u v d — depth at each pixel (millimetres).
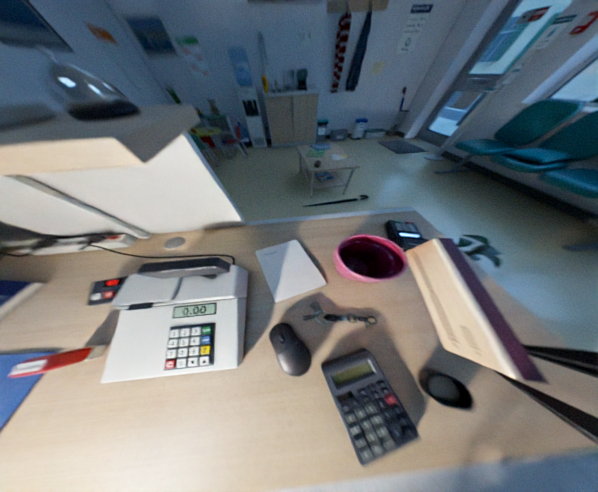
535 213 1451
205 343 253
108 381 240
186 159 274
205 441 213
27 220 385
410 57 2252
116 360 250
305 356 246
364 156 2541
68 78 154
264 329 303
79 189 313
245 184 2074
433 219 1456
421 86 2558
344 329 297
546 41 1316
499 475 237
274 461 200
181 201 375
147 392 249
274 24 1875
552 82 1444
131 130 142
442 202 1625
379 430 203
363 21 1917
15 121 175
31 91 1016
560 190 1443
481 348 184
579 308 897
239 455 204
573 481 231
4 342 307
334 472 192
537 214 1441
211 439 214
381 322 302
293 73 2282
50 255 459
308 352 254
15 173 145
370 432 202
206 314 276
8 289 365
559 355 150
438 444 203
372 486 235
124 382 258
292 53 2107
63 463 206
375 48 2137
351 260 390
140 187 323
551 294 956
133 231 448
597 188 1033
